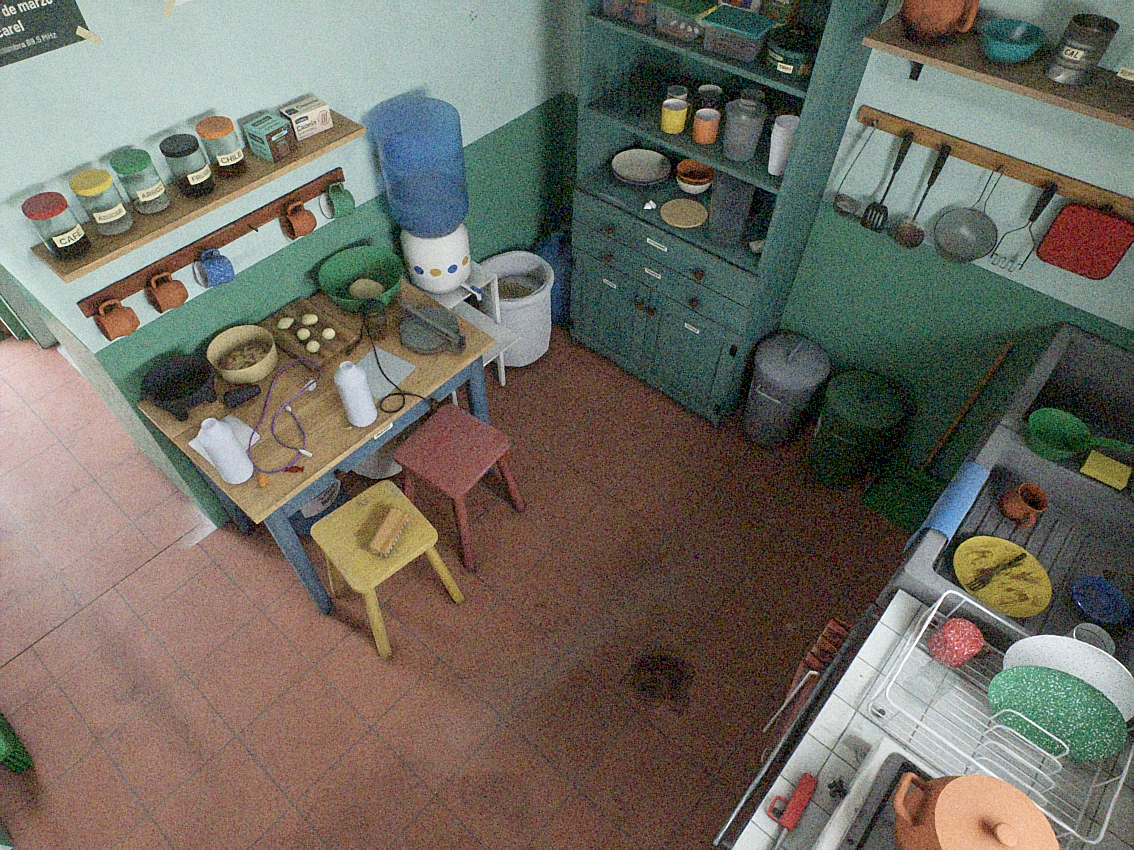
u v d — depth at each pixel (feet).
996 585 5.687
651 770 7.243
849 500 9.240
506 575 8.603
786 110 7.454
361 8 6.784
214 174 6.303
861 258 8.124
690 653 7.995
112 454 9.762
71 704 7.681
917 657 5.147
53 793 7.138
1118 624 5.532
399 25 7.190
